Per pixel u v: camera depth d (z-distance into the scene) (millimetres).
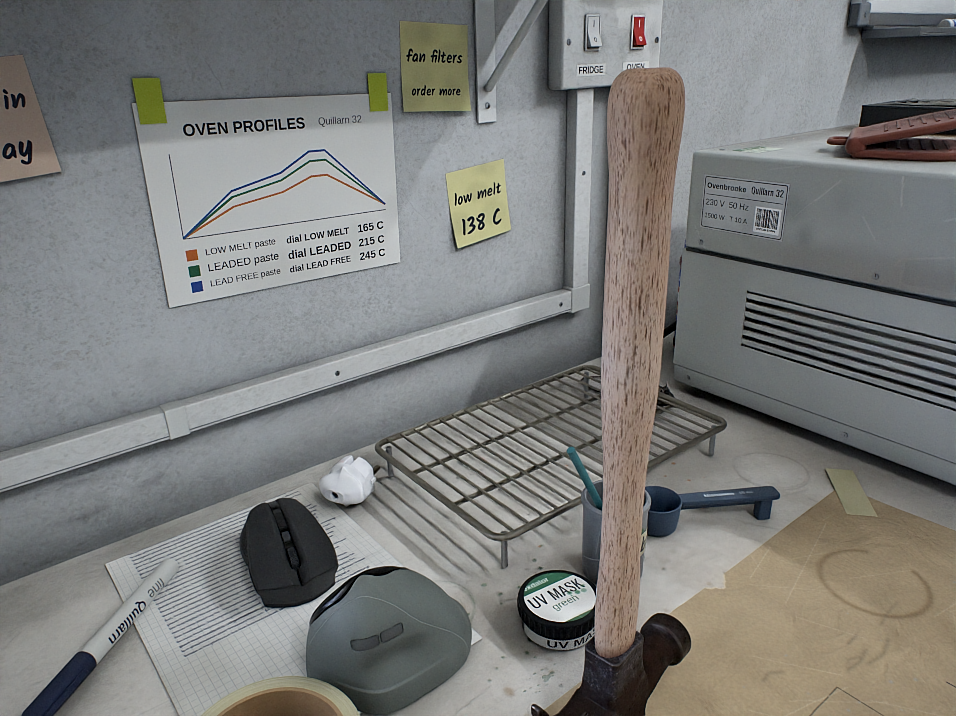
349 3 572
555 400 761
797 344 647
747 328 730
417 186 660
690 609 468
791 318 643
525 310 771
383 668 397
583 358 880
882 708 395
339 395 674
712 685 413
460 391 768
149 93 500
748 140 962
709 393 762
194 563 530
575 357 870
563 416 727
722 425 626
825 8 985
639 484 323
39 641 464
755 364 684
